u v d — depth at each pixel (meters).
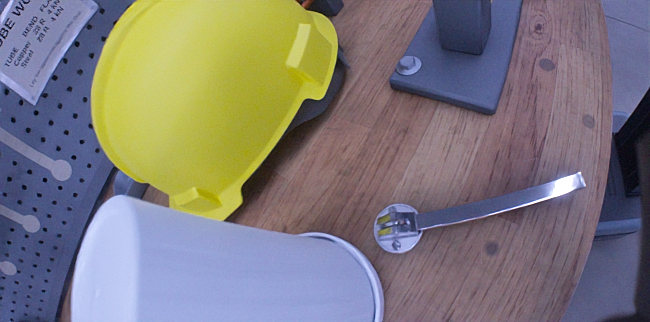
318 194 0.197
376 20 0.268
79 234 0.395
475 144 0.156
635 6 0.703
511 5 0.176
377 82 0.223
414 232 0.136
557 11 0.160
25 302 0.277
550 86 0.142
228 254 0.067
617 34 0.759
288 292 0.076
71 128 0.347
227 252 0.068
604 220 0.440
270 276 0.074
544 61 0.152
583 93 0.125
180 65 0.135
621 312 0.382
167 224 0.058
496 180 0.138
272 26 0.164
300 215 0.196
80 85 0.340
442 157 0.164
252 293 0.064
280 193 0.215
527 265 0.107
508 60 0.158
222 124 0.159
